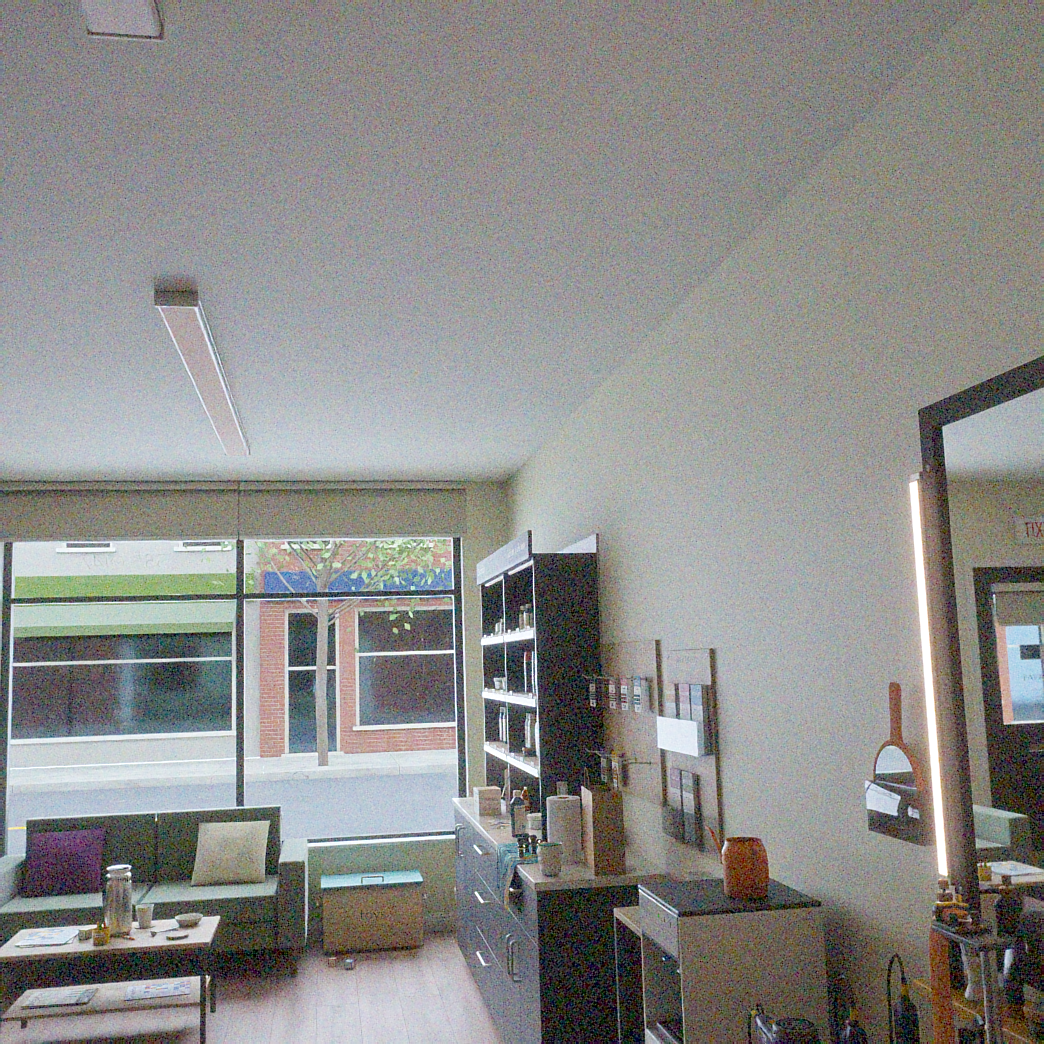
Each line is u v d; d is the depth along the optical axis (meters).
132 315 3.539
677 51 2.095
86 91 2.172
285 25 1.970
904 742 2.233
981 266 1.958
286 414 4.983
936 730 2.057
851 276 2.438
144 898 5.688
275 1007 5.197
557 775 4.539
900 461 2.239
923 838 2.165
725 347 3.202
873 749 2.360
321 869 6.526
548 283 3.360
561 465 5.415
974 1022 1.688
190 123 2.311
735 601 3.143
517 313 3.641
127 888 4.946
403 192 2.681
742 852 2.519
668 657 3.711
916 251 2.171
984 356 1.952
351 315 3.608
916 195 2.169
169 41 2.009
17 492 6.486
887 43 2.090
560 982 3.652
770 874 2.913
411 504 6.873
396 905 6.185
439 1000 5.226
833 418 2.530
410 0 1.908
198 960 6.085
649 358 3.945
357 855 6.572
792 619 2.762
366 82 2.171
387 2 1.911
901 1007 2.043
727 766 3.217
